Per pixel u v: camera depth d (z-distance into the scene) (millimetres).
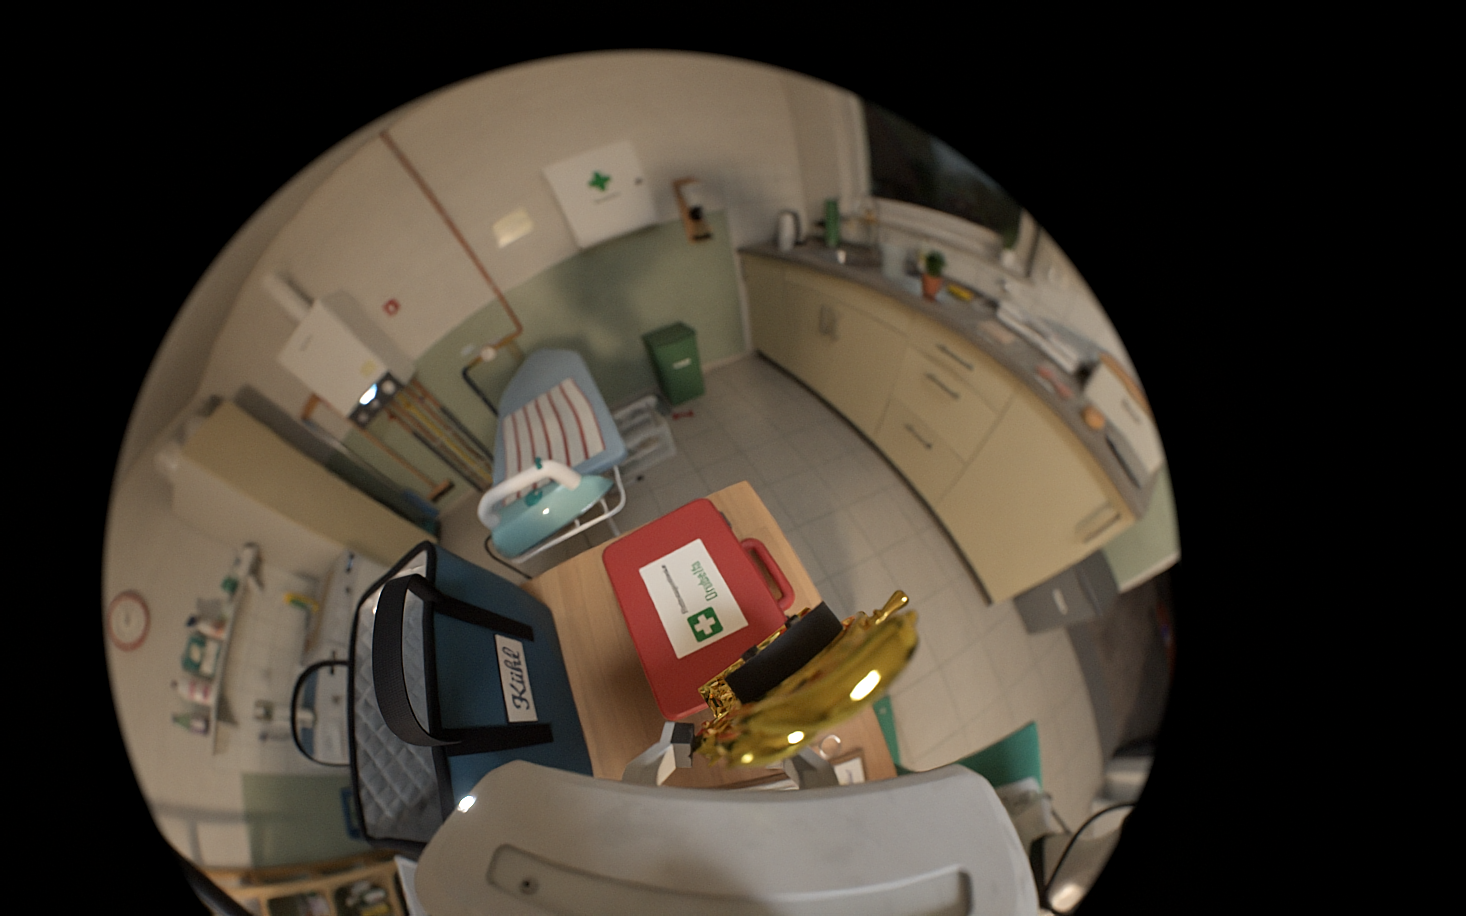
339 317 629
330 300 550
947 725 760
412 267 734
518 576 1757
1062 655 547
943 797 51
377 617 158
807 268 826
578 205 693
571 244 946
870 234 618
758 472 1472
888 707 886
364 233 427
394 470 1775
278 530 896
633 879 58
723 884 53
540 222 786
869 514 1186
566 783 96
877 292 617
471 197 537
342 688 945
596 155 461
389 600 167
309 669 240
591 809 84
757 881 52
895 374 816
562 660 465
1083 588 350
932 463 872
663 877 58
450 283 912
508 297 1117
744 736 82
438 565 284
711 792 85
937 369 606
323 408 1092
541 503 528
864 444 1315
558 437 689
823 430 1434
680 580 362
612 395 1953
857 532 1182
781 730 70
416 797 281
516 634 366
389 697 141
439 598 257
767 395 1667
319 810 792
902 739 825
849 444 1347
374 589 317
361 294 701
